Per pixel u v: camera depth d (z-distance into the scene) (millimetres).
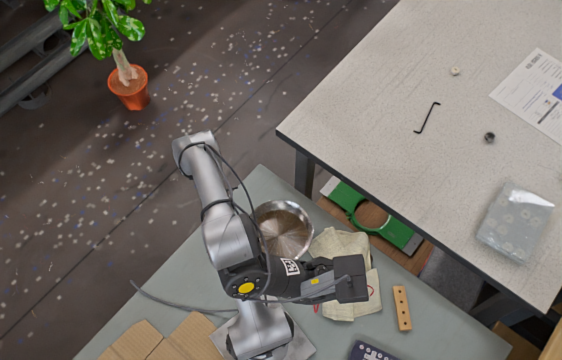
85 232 1954
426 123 1152
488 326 1657
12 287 1856
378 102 1180
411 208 1054
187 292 1056
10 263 1898
